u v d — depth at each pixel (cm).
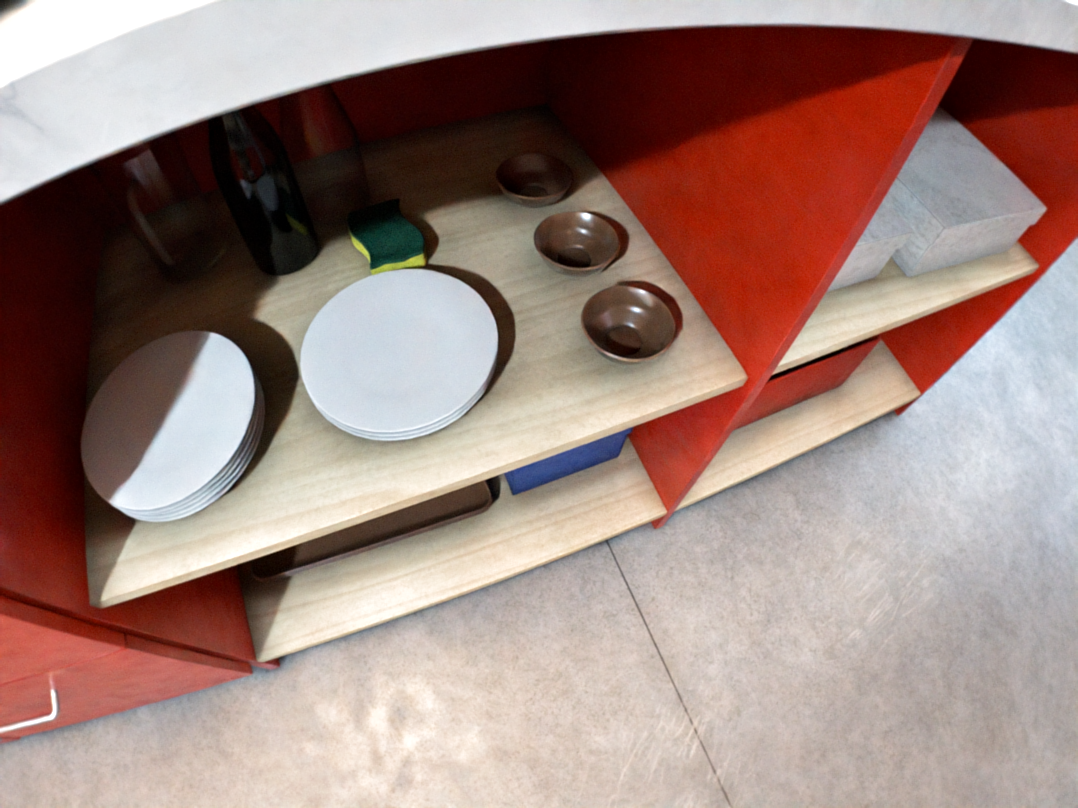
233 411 48.4
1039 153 63.3
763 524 100.2
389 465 50.9
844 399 102.7
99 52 10.0
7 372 39.7
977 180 63.2
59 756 72.4
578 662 87.8
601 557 96.7
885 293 64.1
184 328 58.0
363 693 83.9
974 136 73.0
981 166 65.3
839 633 90.1
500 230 66.1
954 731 80.2
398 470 50.7
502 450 52.0
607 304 58.0
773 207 44.4
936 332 95.9
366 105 70.0
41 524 39.4
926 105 27.4
